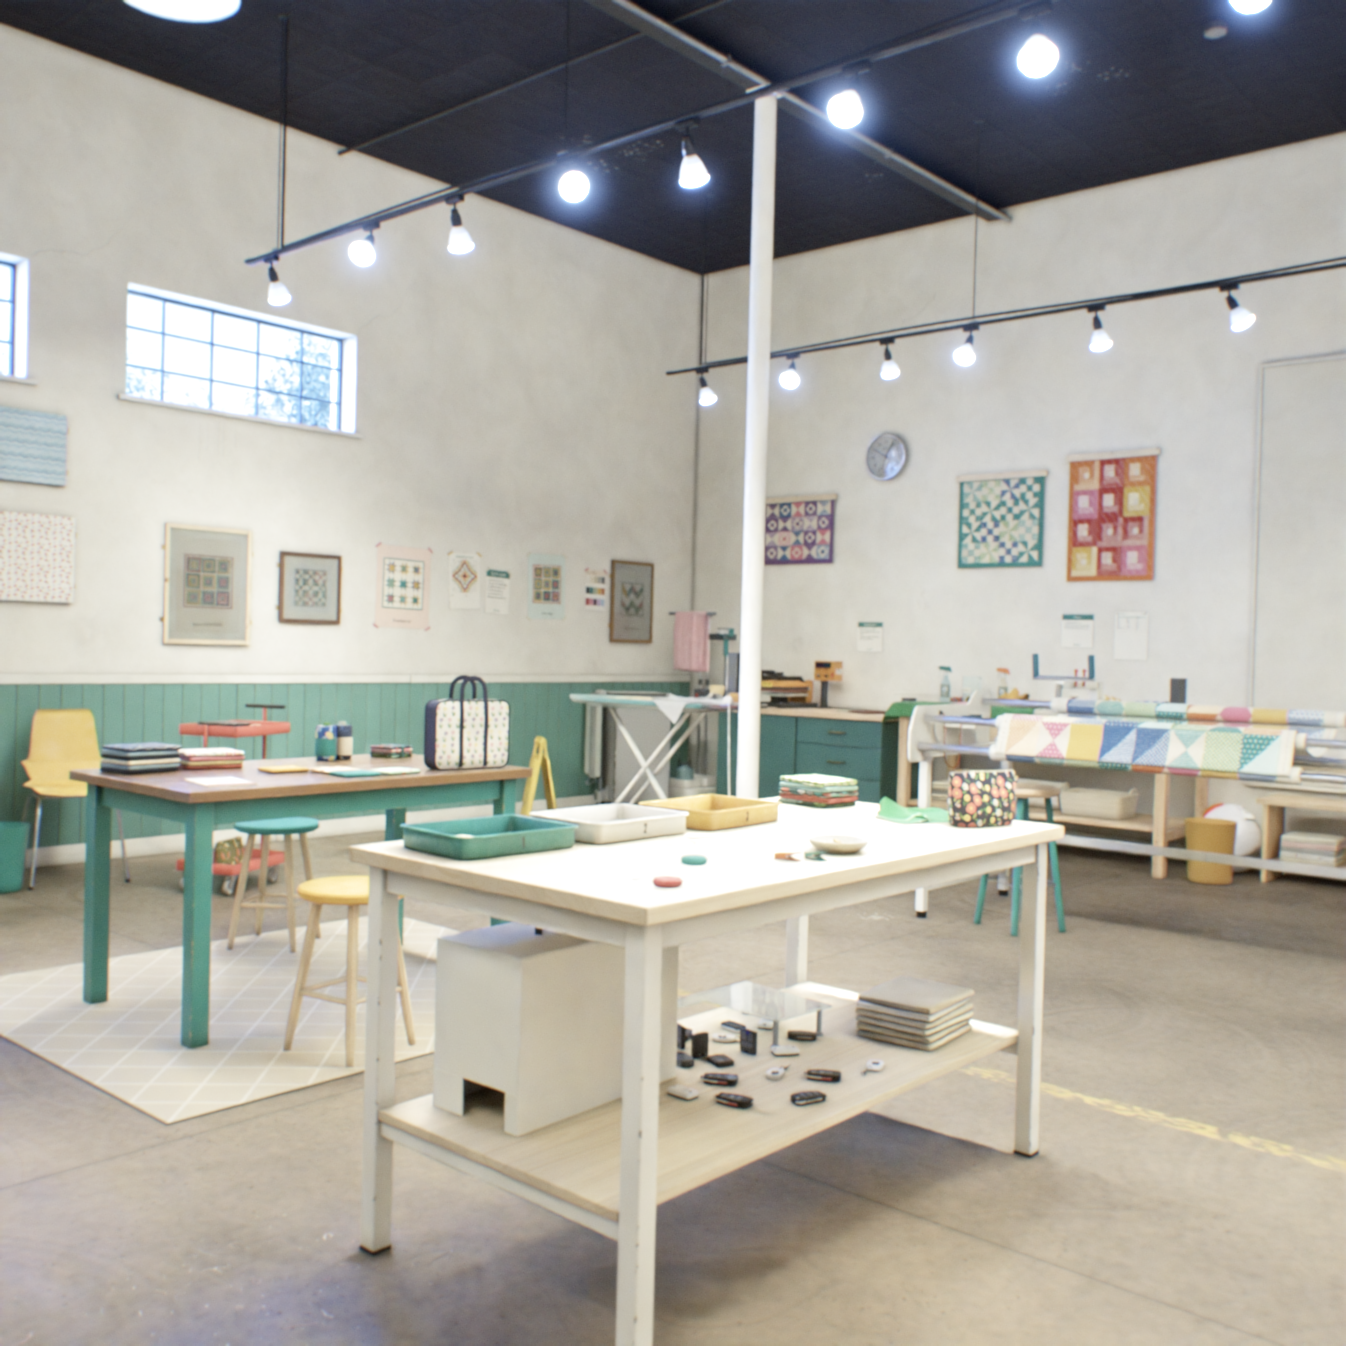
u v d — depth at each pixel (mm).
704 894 2158
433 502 8491
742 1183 2942
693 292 10367
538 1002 2459
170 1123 3206
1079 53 6430
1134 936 5681
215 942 5103
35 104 6548
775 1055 2947
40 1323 2269
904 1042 3045
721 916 2236
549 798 8129
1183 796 7866
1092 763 5341
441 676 8564
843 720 8697
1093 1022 4320
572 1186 2210
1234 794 7669
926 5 5994
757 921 2312
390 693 8268
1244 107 7005
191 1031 3779
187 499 7216
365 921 5554
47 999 4251
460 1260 2541
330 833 7958
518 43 6480
